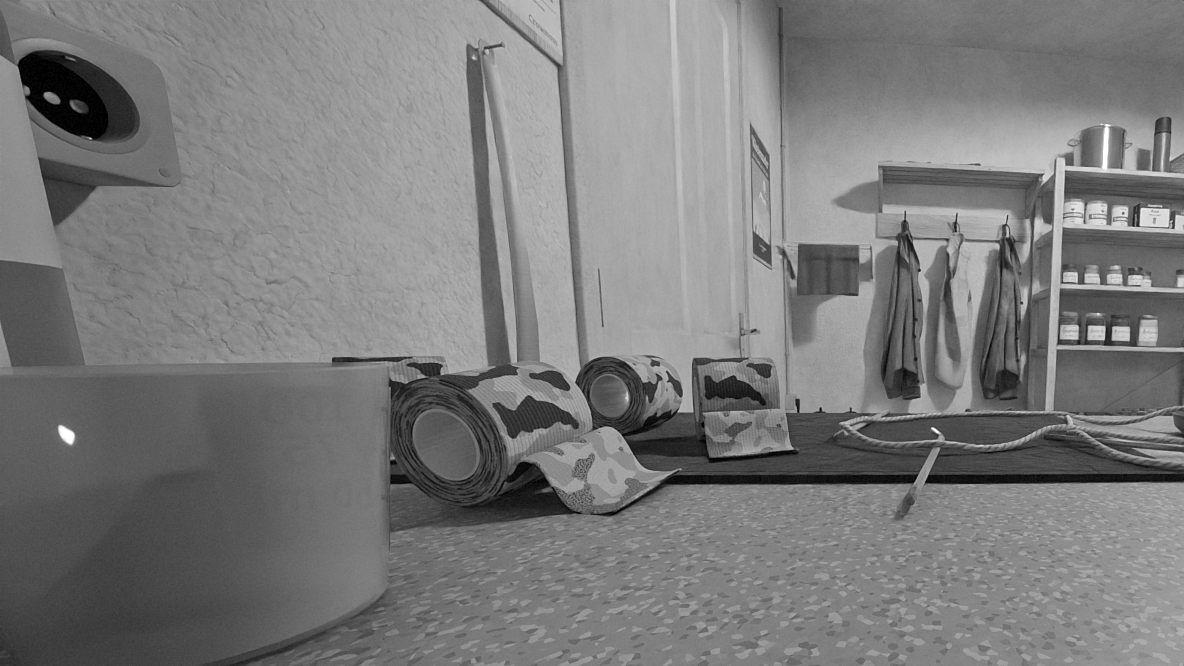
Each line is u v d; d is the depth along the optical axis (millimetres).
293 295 366
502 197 579
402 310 456
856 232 2450
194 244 309
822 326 2509
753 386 326
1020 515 210
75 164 234
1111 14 2082
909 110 2378
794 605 134
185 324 306
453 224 511
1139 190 2407
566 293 704
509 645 112
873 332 2535
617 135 837
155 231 291
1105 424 467
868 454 305
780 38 2096
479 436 196
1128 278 2359
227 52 323
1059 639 120
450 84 502
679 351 1116
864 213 2438
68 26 230
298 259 369
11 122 123
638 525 191
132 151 253
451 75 503
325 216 388
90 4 262
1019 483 261
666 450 307
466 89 522
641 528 188
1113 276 2319
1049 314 2260
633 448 311
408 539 171
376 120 427
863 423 405
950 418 467
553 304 676
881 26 2202
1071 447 337
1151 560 166
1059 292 2418
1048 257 2547
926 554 169
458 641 113
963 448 307
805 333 2507
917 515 209
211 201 317
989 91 2394
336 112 393
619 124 861
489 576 145
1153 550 174
